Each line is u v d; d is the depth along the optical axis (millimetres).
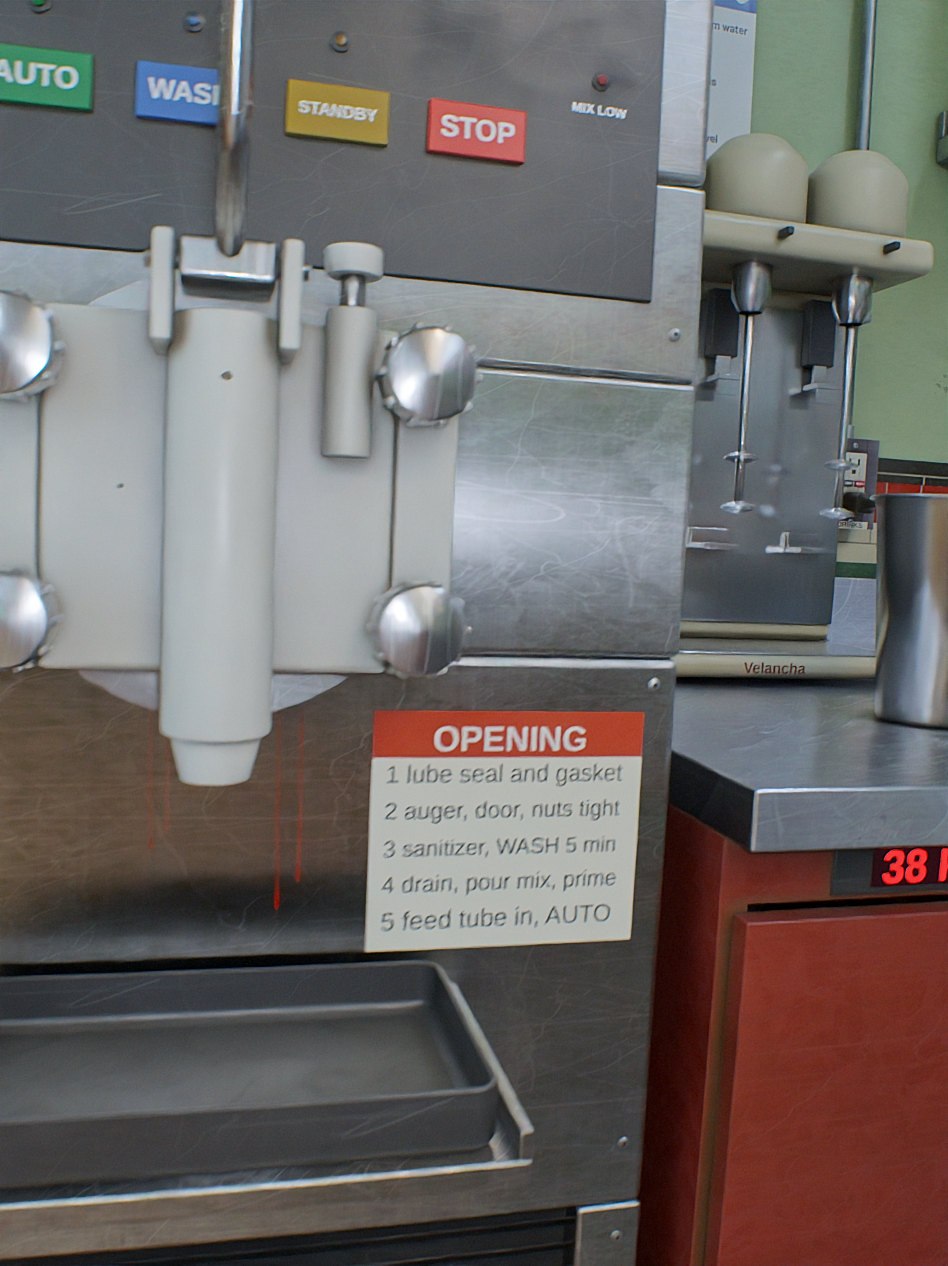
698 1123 614
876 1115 613
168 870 532
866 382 1372
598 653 574
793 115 1311
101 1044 501
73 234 488
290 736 539
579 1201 606
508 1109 447
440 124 518
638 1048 604
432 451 495
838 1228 616
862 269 1028
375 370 485
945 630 776
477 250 533
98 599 467
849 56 1320
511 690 564
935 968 612
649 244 553
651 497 571
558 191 539
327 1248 580
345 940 557
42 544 460
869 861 613
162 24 487
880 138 1342
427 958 569
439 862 564
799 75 1307
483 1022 580
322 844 549
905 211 1046
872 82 1304
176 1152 401
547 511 559
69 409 456
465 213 530
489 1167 426
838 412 1155
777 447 1142
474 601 554
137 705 520
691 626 1144
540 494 557
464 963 574
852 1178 614
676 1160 641
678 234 560
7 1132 385
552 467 557
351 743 547
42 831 516
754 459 1050
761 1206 601
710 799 611
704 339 1110
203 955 540
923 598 779
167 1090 463
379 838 555
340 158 513
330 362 467
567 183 540
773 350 1129
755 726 765
